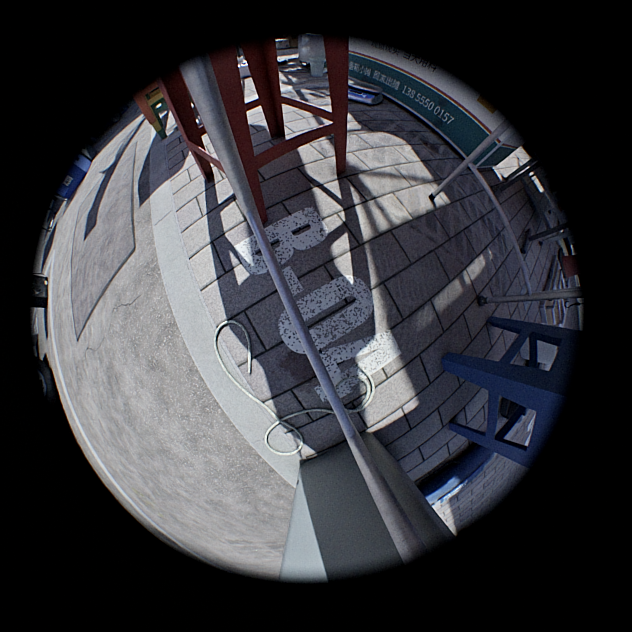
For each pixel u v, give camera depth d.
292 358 0.365
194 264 0.379
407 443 0.347
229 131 0.072
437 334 0.367
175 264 0.377
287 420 0.355
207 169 0.370
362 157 0.402
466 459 0.287
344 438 0.351
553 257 0.389
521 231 0.398
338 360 0.364
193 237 0.384
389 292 0.374
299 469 0.324
